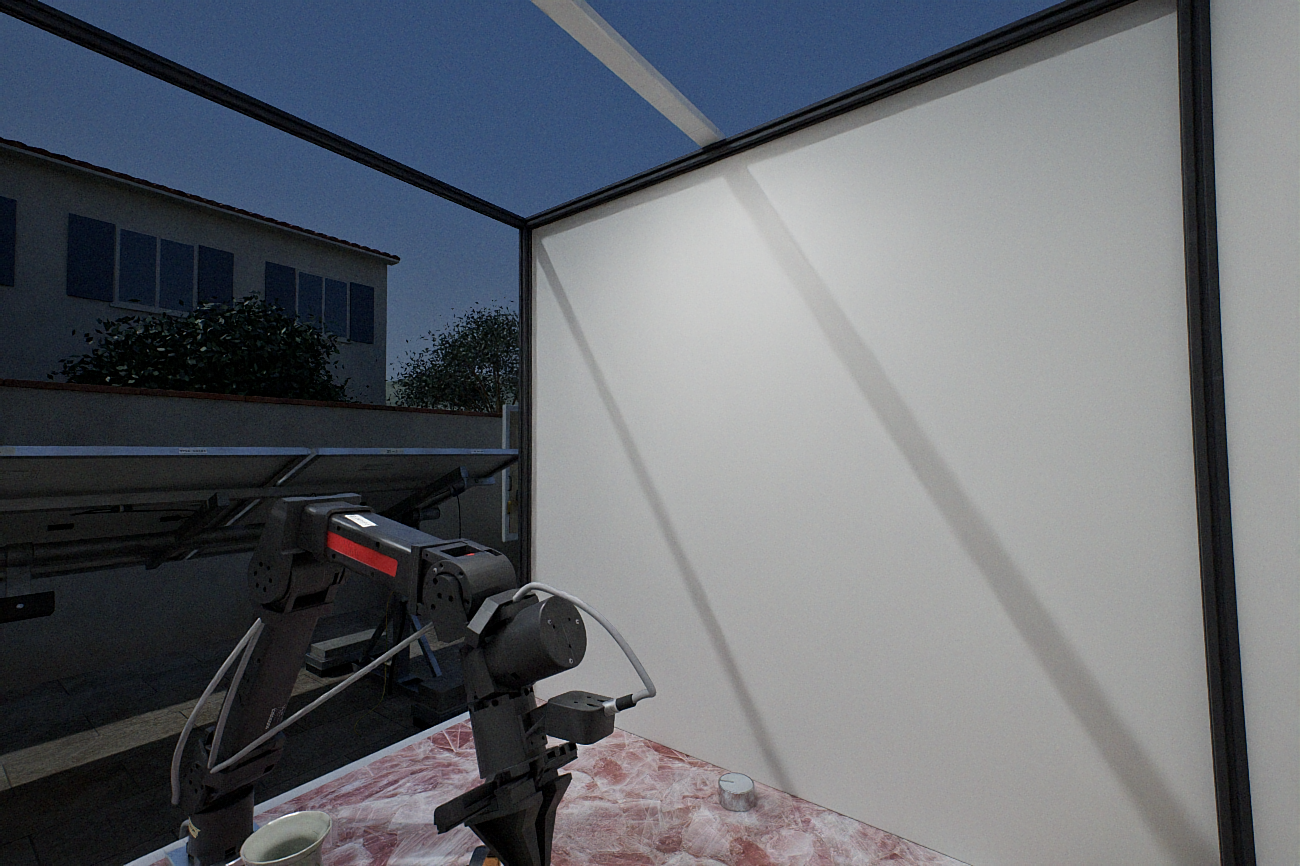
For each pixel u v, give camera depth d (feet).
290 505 1.930
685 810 2.467
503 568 1.747
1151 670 1.858
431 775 2.756
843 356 2.490
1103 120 1.977
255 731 2.135
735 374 2.813
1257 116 1.389
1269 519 1.397
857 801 2.400
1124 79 1.948
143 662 12.330
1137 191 1.916
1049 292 2.050
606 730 1.488
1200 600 1.795
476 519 19.553
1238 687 1.697
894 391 2.357
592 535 3.366
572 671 3.430
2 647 10.946
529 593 1.702
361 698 10.304
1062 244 2.032
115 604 12.189
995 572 2.122
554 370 3.611
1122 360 1.923
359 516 1.950
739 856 2.189
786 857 2.183
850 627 2.436
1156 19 1.906
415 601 1.702
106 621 12.073
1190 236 1.787
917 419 2.300
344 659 11.592
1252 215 1.438
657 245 3.137
